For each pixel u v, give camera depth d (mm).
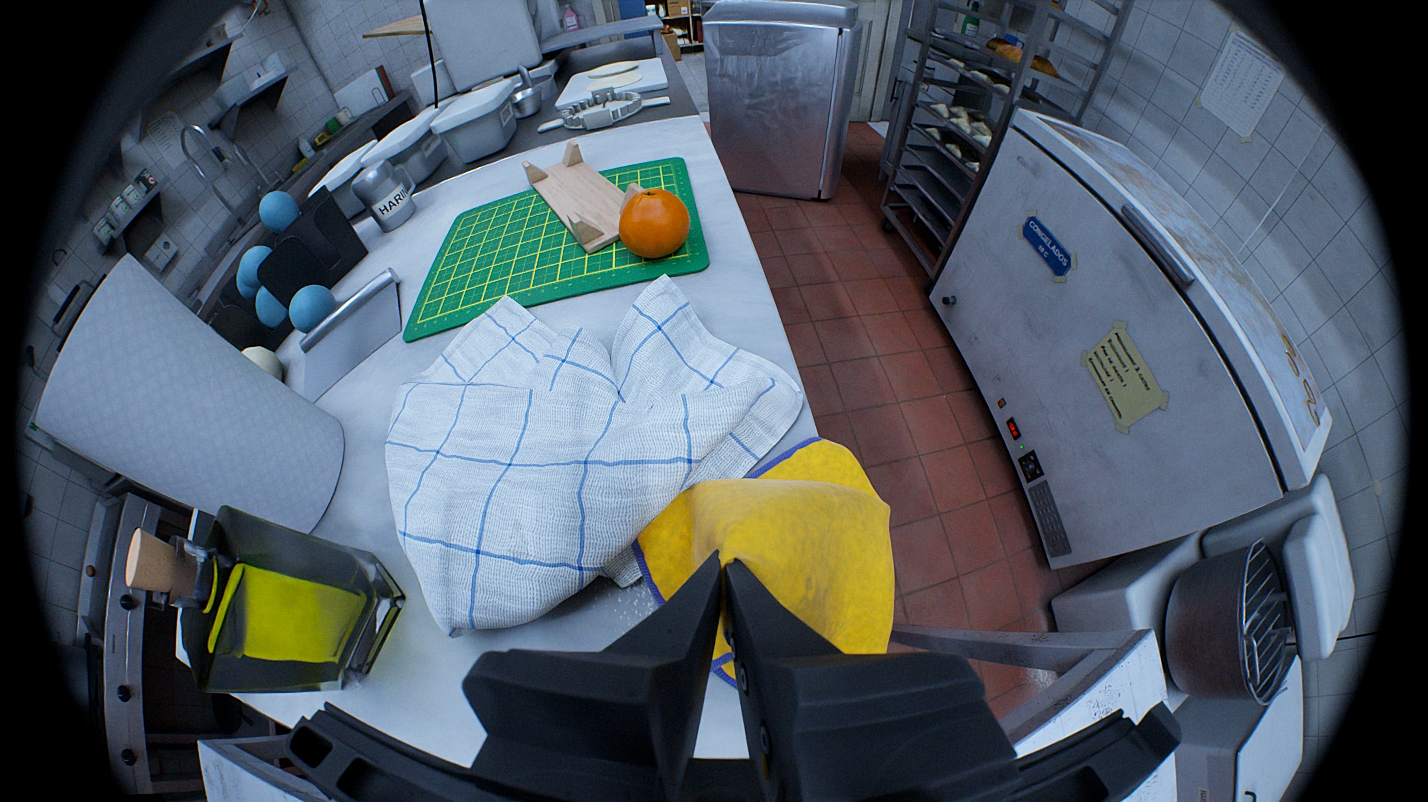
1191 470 398
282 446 169
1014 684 748
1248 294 309
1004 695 739
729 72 1244
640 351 220
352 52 1140
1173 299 400
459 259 327
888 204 1513
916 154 1168
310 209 314
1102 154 530
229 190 778
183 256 600
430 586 143
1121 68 510
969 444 1109
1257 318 276
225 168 625
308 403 212
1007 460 1068
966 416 1156
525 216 350
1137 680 124
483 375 250
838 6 894
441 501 161
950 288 1185
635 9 2783
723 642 161
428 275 322
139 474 65
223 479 123
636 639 67
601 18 1568
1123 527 582
